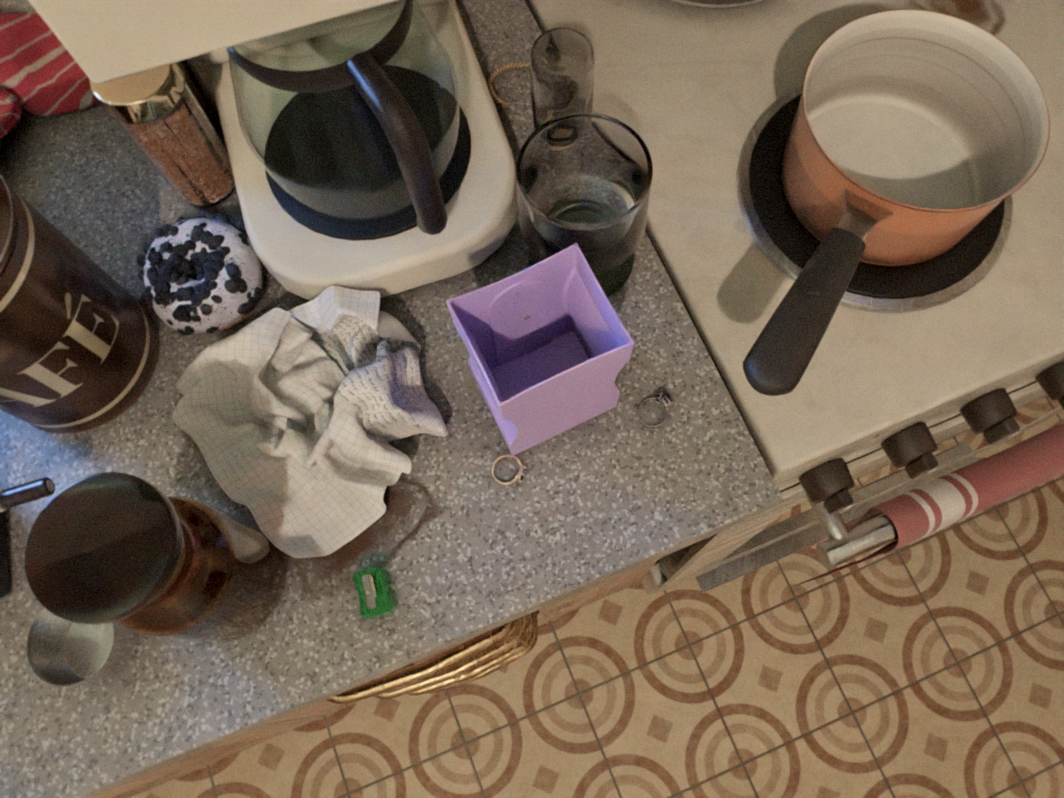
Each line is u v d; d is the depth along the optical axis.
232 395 0.499
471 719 1.290
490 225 0.501
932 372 0.518
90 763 0.442
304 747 1.280
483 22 0.603
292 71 0.382
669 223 0.555
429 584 0.471
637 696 1.298
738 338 0.527
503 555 0.476
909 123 0.566
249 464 0.490
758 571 1.358
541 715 1.291
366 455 0.455
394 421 0.461
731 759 1.266
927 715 1.282
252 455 0.494
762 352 0.408
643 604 1.344
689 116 0.583
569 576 0.472
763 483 0.488
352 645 0.461
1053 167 0.566
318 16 0.316
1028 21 0.608
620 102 0.588
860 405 0.511
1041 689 1.291
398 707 1.297
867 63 0.539
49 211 0.556
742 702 1.293
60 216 0.555
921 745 1.268
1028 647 1.312
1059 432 0.648
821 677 1.303
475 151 0.517
